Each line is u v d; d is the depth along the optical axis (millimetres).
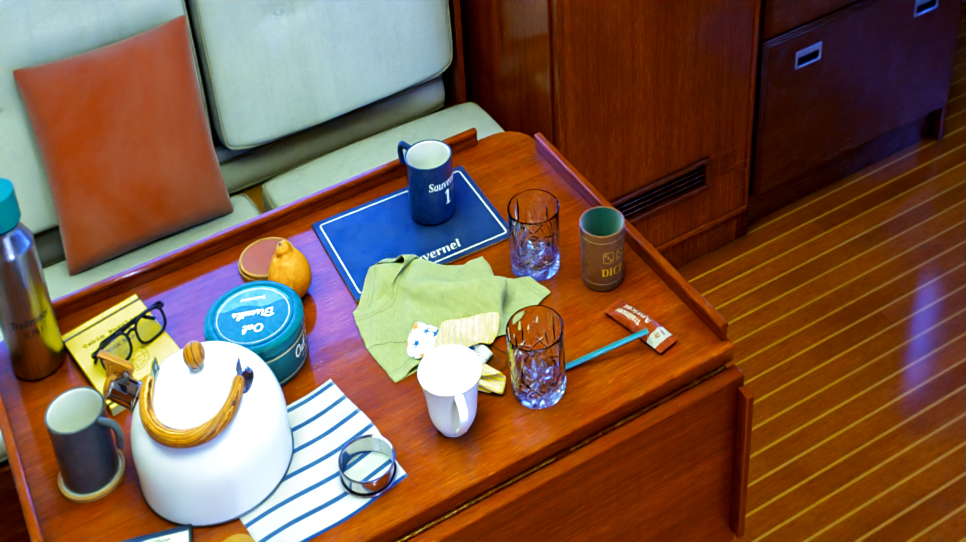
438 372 1732
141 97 2485
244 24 2667
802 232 3246
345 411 1772
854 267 3129
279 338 1788
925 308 3000
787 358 2909
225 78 2697
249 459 1617
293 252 1933
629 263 1969
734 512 1927
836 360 2893
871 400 2792
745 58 2949
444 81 3109
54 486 1708
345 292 1967
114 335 1844
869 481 2623
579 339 1848
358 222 2090
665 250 3123
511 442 1706
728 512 1940
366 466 1692
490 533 1676
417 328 1867
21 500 1656
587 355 1801
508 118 2960
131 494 1687
